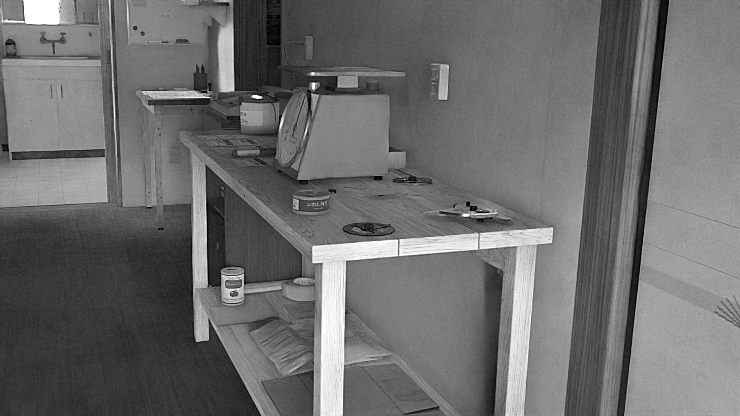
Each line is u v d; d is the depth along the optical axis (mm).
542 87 1626
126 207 4955
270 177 2026
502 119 1777
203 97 4425
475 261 1930
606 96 1441
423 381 2178
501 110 1779
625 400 1497
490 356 1890
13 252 3958
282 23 3372
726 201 1244
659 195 1381
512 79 1729
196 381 2608
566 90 1551
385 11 2349
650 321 1421
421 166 2182
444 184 1999
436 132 2085
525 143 1696
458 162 1982
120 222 4591
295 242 1516
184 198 5086
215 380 2619
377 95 1965
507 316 1667
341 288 1492
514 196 1749
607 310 1474
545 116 1622
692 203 1311
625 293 1470
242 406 2448
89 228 4443
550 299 1644
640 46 1361
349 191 1884
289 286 2781
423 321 2229
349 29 2635
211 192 3371
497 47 1779
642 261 1431
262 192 1847
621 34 1394
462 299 2005
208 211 3290
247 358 2294
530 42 1656
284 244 3087
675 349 1367
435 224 1595
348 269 2783
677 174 1338
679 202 1338
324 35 2875
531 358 1724
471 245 1538
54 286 3480
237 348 2362
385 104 1978
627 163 1406
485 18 1820
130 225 4531
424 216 1659
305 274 3024
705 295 1296
